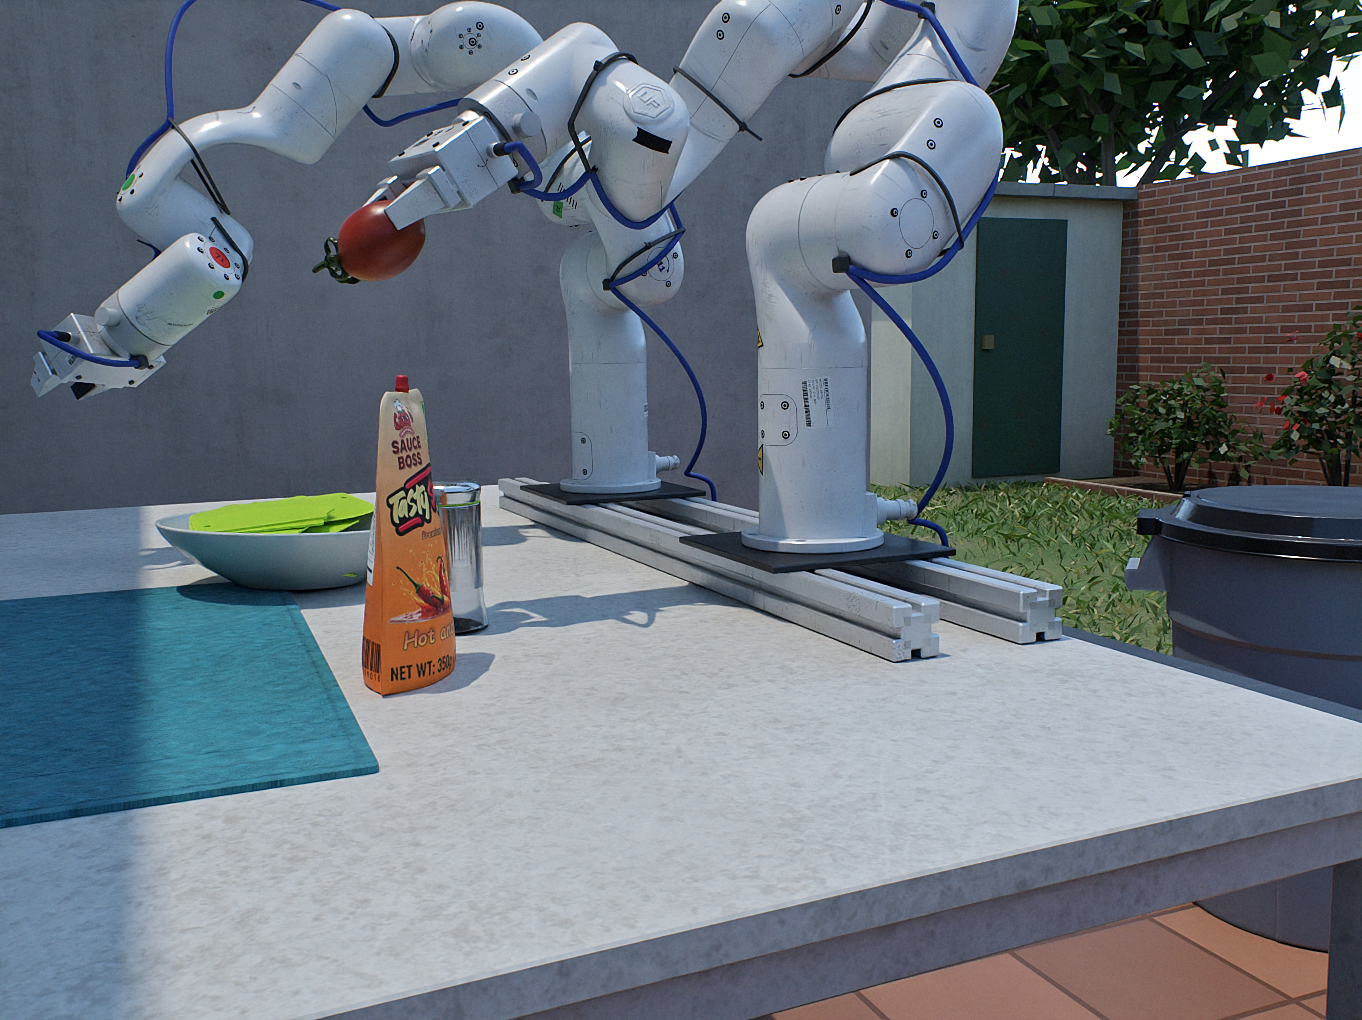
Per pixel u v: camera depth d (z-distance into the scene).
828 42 1.159
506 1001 0.446
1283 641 2.004
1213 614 2.094
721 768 0.650
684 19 2.701
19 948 0.468
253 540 1.051
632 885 0.511
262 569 1.082
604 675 0.836
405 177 1.001
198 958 0.457
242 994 0.431
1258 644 2.031
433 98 2.509
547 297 2.651
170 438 2.388
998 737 0.696
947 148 0.981
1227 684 0.798
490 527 1.531
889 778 0.632
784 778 0.634
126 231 2.317
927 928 0.538
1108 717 0.730
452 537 0.945
